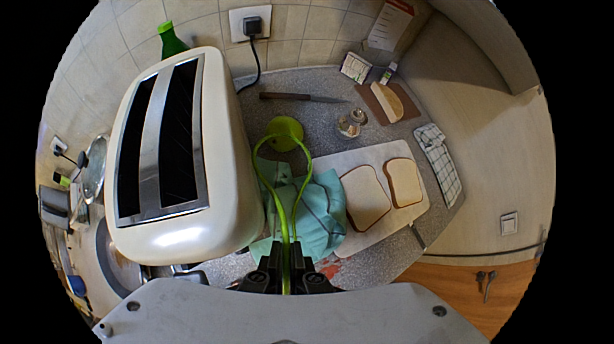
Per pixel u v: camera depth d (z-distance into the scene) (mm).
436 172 362
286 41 309
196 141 106
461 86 280
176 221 87
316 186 256
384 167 323
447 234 472
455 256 410
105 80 130
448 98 351
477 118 266
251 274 69
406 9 220
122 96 203
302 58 379
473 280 275
